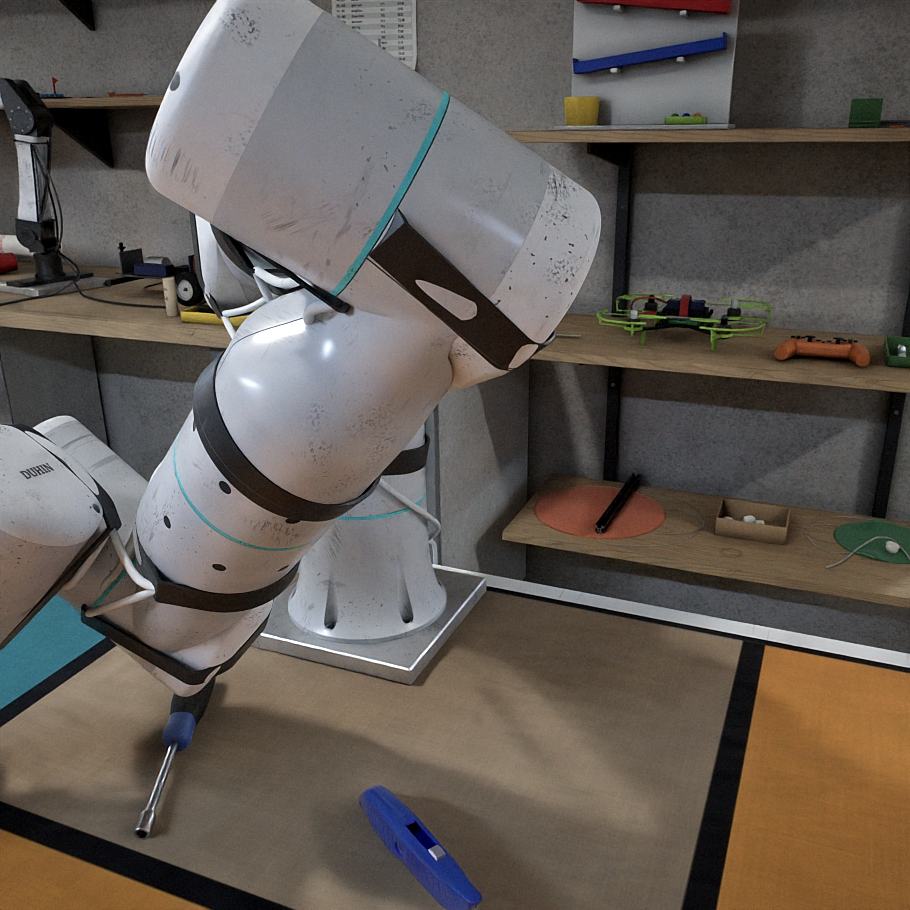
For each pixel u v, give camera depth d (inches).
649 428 82.87
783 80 69.51
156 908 22.62
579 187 15.45
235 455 17.39
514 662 32.82
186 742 28.10
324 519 19.09
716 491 82.36
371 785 26.77
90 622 24.33
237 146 13.21
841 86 68.15
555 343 70.16
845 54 67.38
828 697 30.65
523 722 29.52
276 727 29.39
